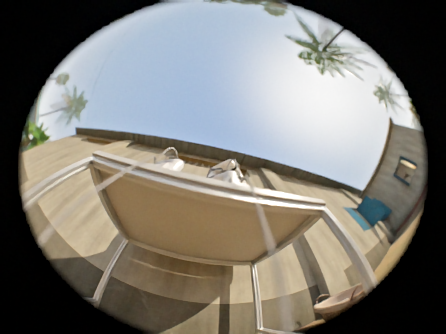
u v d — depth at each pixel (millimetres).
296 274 574
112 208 397
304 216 383
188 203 350
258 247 497
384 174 2101
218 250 513
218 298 375
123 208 392
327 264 542
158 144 2934
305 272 578
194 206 355
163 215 386
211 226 403
